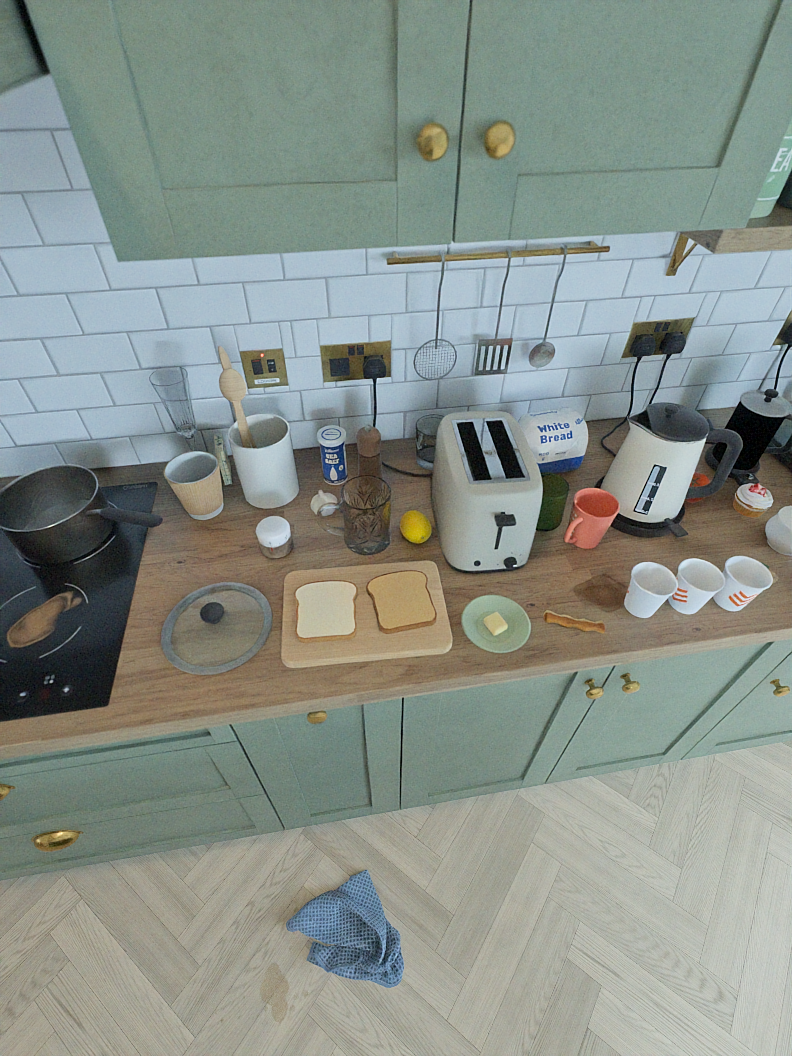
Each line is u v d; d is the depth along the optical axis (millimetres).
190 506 1046
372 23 509
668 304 1132
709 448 1215
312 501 1082
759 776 1608
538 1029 1220
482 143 587
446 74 539
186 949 1318
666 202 663
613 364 1220
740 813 1537
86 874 1428
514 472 944
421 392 1189
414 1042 1204
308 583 931
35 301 929
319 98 543
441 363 1144
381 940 1285
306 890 1404
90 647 869
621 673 1013
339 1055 1189
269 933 1341
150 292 949
